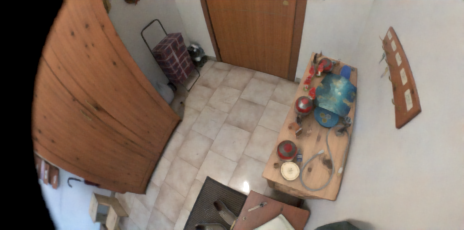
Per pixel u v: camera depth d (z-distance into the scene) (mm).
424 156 196
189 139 1502
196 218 1136
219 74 1917
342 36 1110
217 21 1396
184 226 1083
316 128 695
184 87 1693
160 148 1324
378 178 348
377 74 571
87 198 600
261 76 1892
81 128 409
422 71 247
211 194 1256
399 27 374
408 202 191
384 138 394
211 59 2038
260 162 1417
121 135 806
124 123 824
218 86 1823
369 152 466
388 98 430
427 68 225
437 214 104
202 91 1790
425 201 147
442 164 139
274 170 609
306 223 816
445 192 108
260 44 1528
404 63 321
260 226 756
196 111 1659
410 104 272
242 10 1203
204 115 1636
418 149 223
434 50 190
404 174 243
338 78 807
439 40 164
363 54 862
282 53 1536
